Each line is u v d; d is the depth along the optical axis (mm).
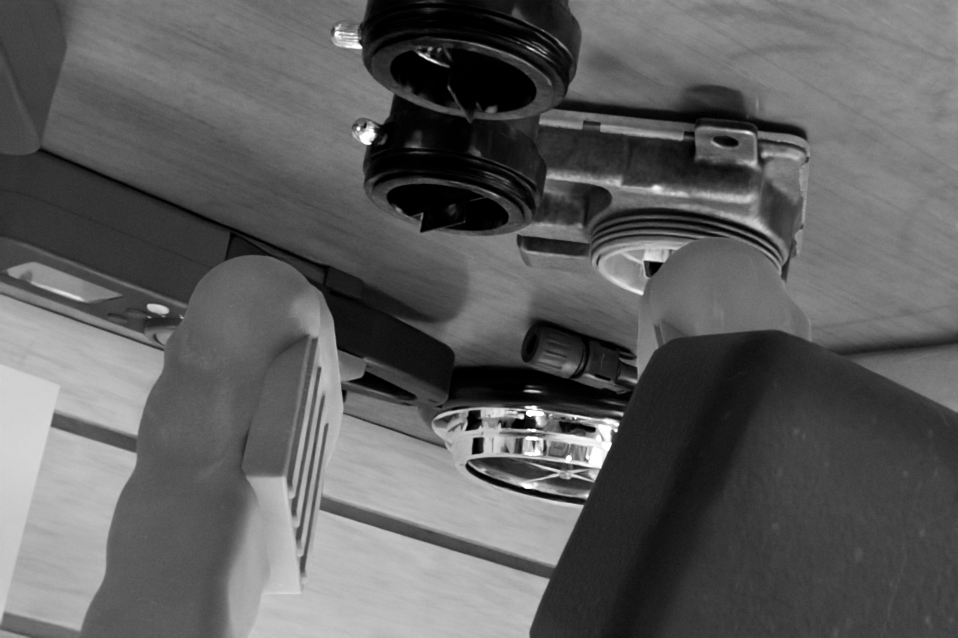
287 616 922
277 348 237
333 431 254
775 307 239
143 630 200
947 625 96
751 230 527
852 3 433
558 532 1043
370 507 963
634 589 95
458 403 829
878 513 96
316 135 580
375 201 435
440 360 756
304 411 231
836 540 95
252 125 581
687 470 96
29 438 843
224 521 214
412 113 420
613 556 102
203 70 544
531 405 807
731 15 451
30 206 630
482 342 781
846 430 96
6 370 840
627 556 99
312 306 242
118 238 652
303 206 649
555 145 519
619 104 516
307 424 233
